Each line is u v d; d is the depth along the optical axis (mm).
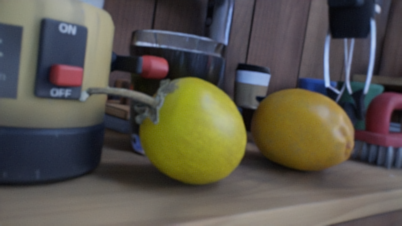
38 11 165
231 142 196
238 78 603
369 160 377
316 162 270
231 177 247
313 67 814
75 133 187
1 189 167
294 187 244
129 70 229
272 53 730
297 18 758
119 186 195
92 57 190
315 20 793
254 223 185
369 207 255
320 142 261
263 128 289
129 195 183
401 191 281
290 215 202
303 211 208
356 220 259
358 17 469
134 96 192
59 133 179
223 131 191
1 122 165
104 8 516
